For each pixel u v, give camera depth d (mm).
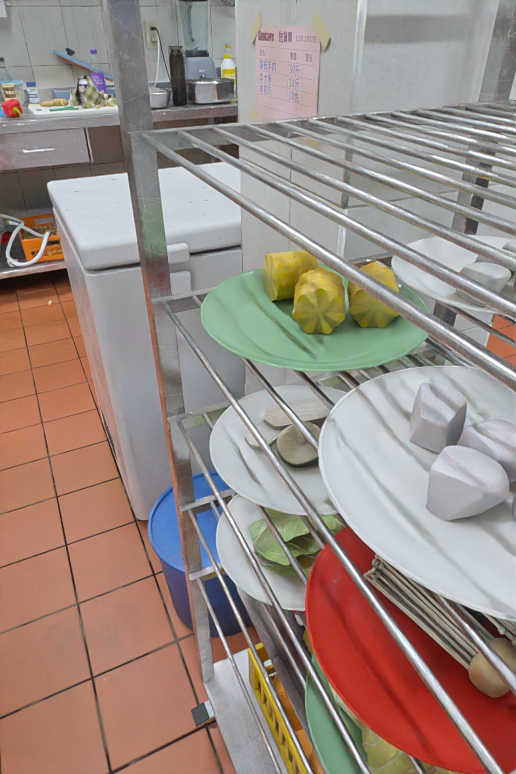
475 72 664
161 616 1297
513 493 312
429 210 751
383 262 639
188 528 765
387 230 738
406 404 376
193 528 769
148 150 457
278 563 638
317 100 680
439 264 209
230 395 406
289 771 880
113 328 1131
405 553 263
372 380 383
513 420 366
